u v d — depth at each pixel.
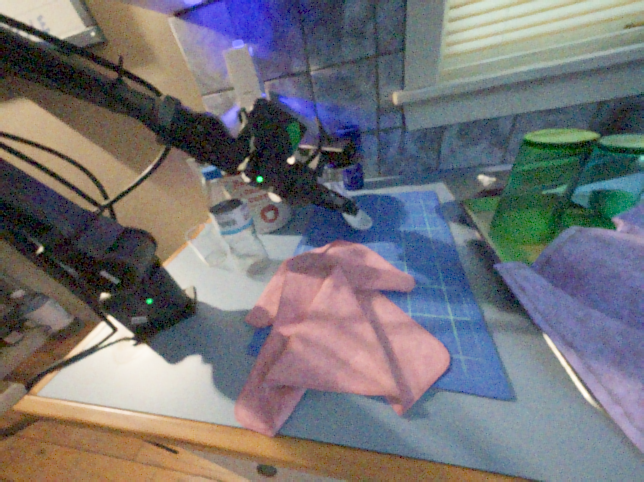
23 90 0.714
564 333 0.224
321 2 0.481
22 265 1.484
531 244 0.359
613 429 0.190
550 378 0.224
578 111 0.523
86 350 0.345
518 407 0.211
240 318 0.350
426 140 0.608
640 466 0.173
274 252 0.474
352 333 0.280
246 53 0.516
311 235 0.495
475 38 0.495
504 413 0.209
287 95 0.596
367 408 0.229
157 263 0.355
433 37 0.481
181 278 0.459
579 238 0.285
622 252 0.254
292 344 0.276
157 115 0.233
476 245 0.387
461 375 0.236
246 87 0.557
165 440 0.245
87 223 0.277
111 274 0.285
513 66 0.540
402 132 0.605
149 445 1.004
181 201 0.884
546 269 0.282
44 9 0.568
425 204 0.515
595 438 0.188
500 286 0.315
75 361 0.341
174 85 0.634
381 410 0.226
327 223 0.524
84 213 0.286
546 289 0.258
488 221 0.423
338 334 0.281
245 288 0.402
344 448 0.209
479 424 0.206
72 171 0.879
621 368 0.196
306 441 0.217
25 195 0.240
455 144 0.603
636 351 0.201
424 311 0.301
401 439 0.207
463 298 0.306
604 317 0.229
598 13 0.451
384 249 0.415
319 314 0.300
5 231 1.355
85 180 0.896
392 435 0.210
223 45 0.553
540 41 0.511
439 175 0.629
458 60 0.551
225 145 0.267
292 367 0.258
